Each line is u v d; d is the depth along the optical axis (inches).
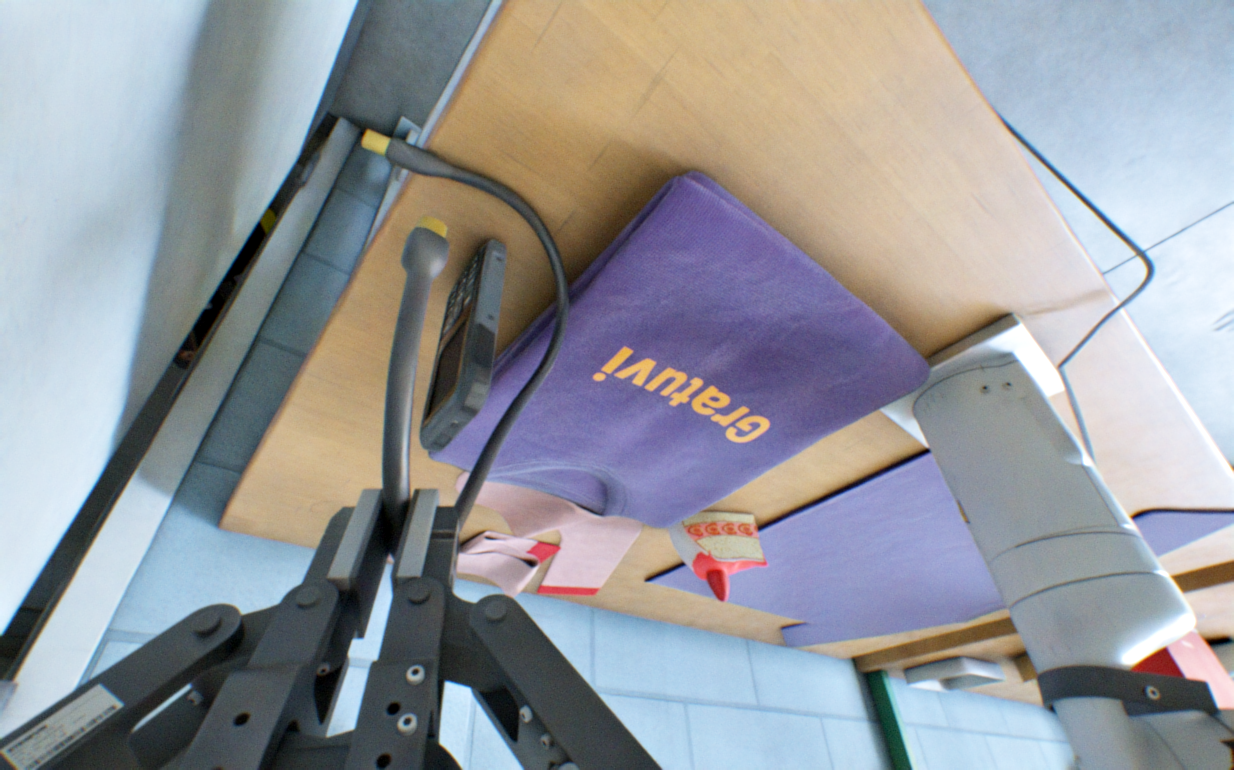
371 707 3.91
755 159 12.20
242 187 23.66
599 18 9.95
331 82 36.75
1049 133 48.45
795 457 22.26
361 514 5.95
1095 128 48.29
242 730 3.68
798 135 11.82
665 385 16.24
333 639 4.95
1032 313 16.40
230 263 30.44
